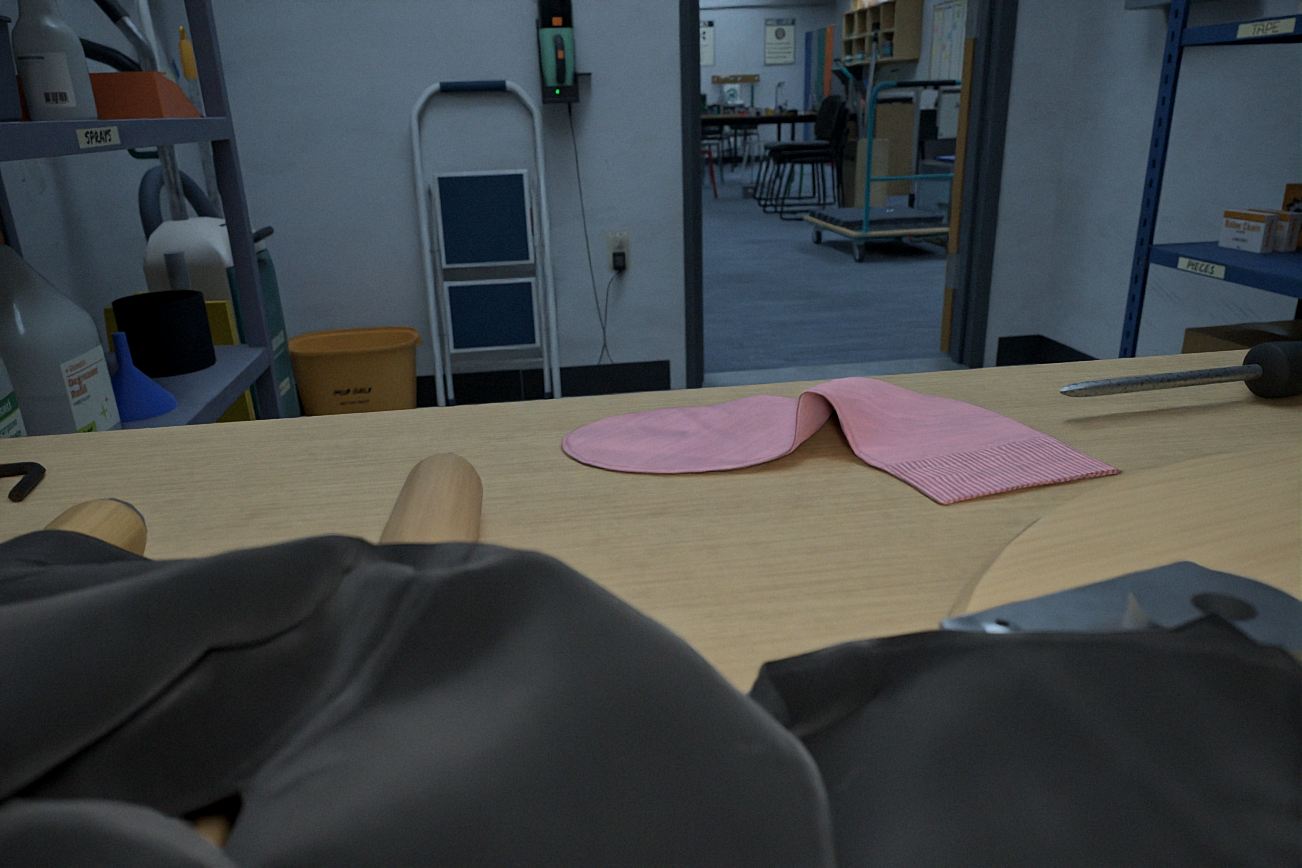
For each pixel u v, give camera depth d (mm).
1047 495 276
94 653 120
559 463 313
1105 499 220
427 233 2547
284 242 2577
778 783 126
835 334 3495
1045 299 2960
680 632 211
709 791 122
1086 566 190
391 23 2430
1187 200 2294
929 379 393
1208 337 1766
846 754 152
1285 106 1981
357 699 138
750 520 266
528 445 331
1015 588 182
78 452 339
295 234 2574
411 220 2605
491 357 2771
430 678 137
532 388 2819
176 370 1339
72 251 1658
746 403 353
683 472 299
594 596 144
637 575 237
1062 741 131
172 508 287
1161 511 213
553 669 131
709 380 2951
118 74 1162
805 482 291
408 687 137
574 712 125
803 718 157
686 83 2574
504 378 2796
